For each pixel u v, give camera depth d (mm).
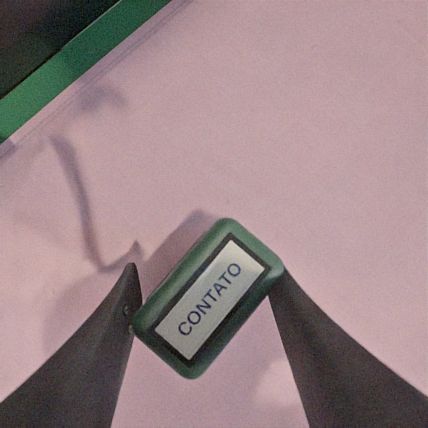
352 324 150
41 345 143
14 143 154
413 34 172
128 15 167
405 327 151
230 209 155
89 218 151
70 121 157
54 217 151
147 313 85
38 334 144
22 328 144
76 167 154
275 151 159
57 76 161
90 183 153
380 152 162
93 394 61
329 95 165
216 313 84
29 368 141
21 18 134
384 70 168
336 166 160
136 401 142
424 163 162
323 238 155
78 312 146
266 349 147
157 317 83
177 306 84
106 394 68
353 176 159
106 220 151
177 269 88
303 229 155
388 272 154
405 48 170
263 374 145
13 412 52
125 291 89
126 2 168
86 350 65
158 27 166
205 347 83
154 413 141
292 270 152
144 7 168
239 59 165
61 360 63
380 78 167
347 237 155
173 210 153
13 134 155
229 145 159
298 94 164
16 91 159
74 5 149
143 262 150
